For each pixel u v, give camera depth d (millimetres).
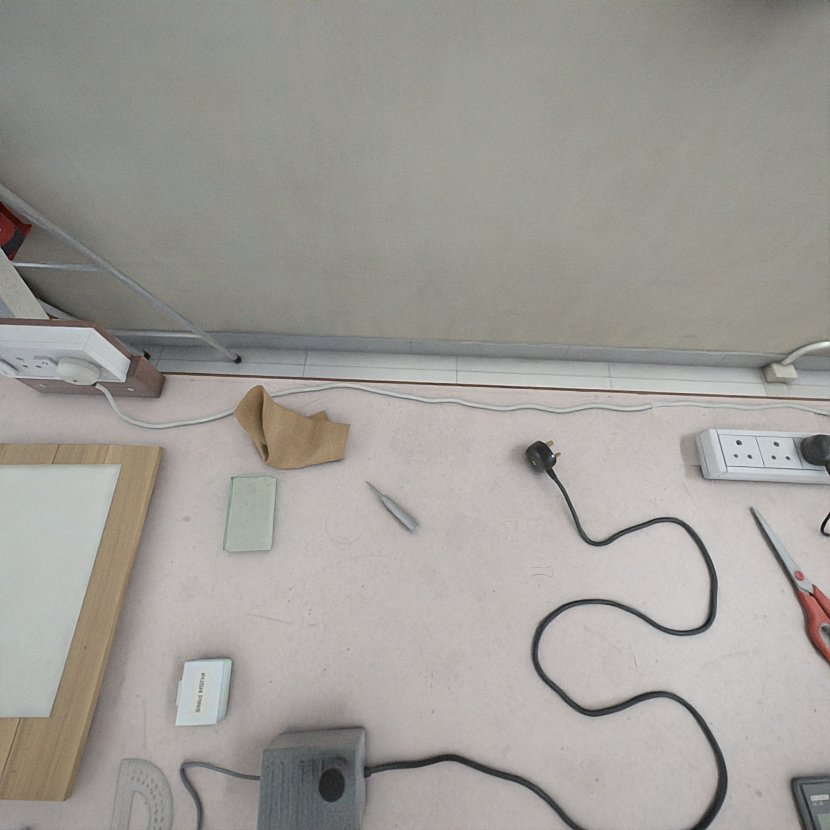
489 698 512
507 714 505
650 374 1693
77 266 984
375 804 471
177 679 522
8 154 1019
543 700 511
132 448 623
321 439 631
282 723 503
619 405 673
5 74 859
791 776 479
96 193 1108
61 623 527
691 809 468
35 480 603
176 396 685
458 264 1281
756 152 926
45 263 986
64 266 985
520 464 635
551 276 1306
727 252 1182
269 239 1226
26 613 532
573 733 497
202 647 536
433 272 1318
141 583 568
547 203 1071
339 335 1656
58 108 915
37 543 567
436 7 728
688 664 525
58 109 916
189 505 612
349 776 427
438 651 533
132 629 545
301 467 629
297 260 1298
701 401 675
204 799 474
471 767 481
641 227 1121
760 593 558
